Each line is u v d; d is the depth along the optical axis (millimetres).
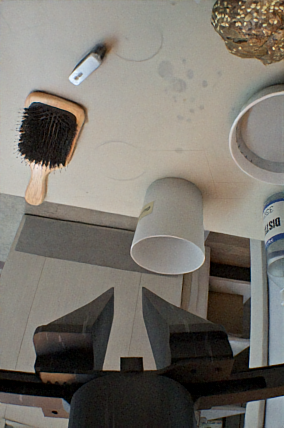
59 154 497
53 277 1810
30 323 1652
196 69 371
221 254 2093
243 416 4146
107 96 421
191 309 1792
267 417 569
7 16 334
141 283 1822
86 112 446
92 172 540
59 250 1905
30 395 146
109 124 458
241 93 386
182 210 482
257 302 754
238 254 2068
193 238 462
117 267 1867
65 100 428
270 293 733
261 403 593
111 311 215
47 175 560
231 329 2093
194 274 1913
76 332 155
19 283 1774
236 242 1969
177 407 124
